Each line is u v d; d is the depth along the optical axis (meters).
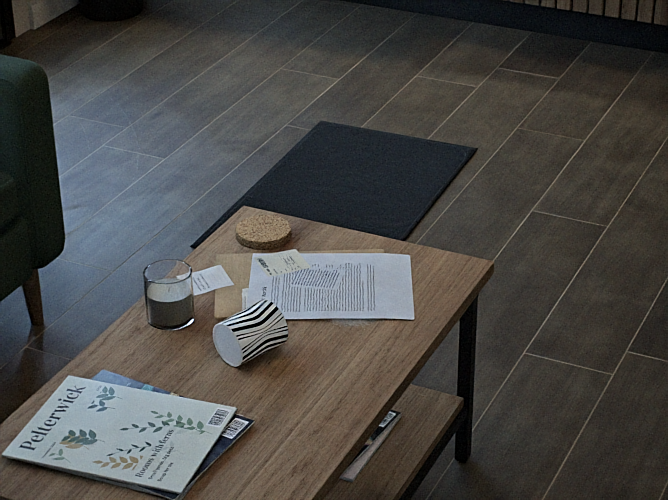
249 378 2.406
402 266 2.697
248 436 2.275
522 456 2.914
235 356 2.416
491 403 3.063
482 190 3.852
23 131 3.041
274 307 2.442
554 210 3.758
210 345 2.487
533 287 3.446
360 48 4.657
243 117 4.237
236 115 4.248
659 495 2.811
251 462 2.221
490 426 2.997
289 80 4.453
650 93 4.355
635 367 3.169
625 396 3.080
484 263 2.707
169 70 4.523
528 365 3.178
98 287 3.460
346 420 2.308
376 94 4.363
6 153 3.071
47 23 4.854
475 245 3.612
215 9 4.948
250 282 2.649
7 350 3.241
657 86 4.396
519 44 4.677
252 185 3.885
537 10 4.721
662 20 4.551
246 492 2.162
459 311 2.588
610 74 4.473
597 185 3.870
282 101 4.327
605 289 3.436
